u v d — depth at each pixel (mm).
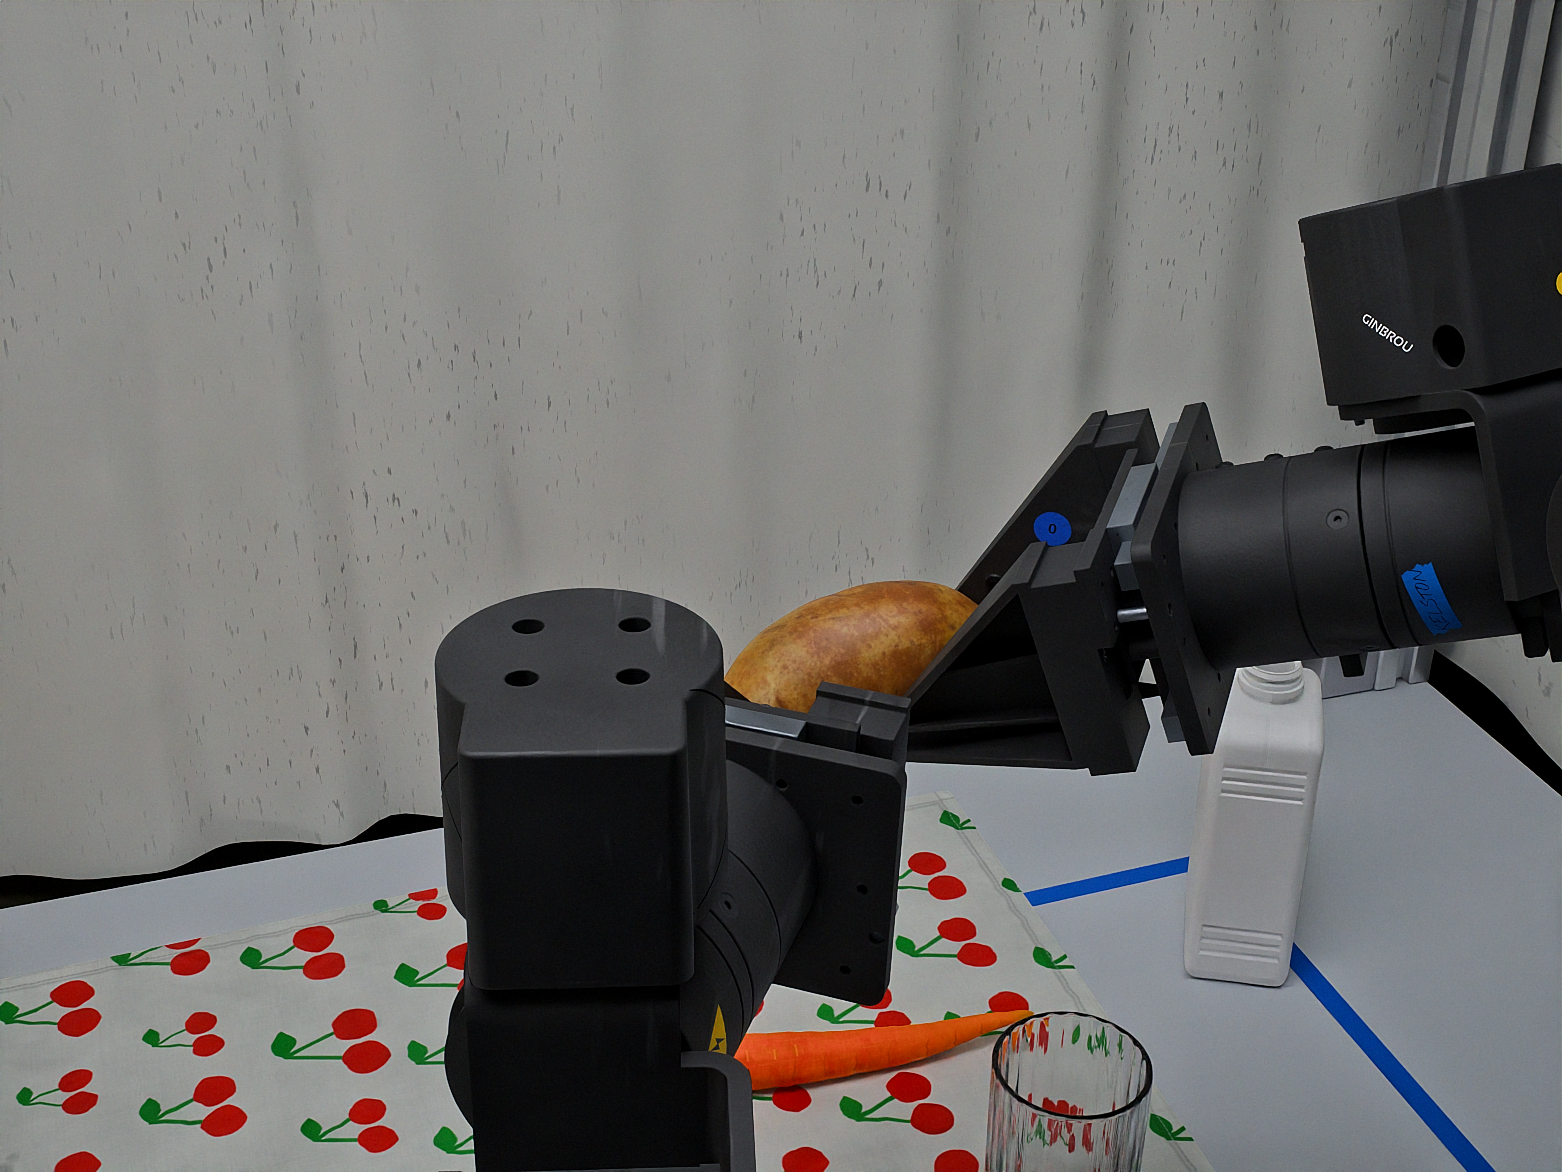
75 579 1044
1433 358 576
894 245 1111
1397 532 591
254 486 1052
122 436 1023
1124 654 616
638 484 1126
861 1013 1034
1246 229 1184
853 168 1084
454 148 1007
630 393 1099
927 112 1079
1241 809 1005
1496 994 1053
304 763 1131
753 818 516
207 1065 996
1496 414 563
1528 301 568
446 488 1081
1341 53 1149
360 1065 997
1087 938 1089
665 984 424
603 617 449
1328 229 590
